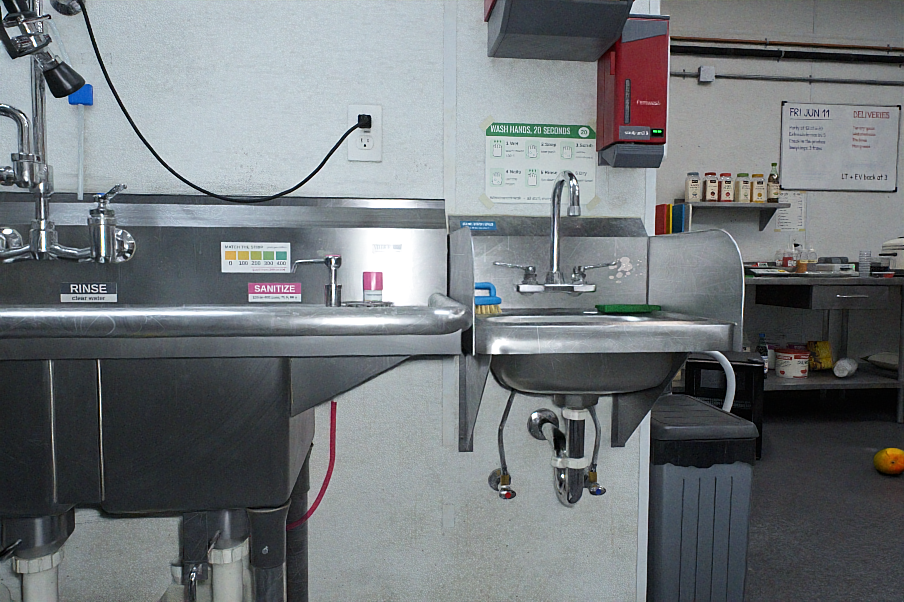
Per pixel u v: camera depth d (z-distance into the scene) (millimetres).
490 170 1265
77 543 1215
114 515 1221
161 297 1159
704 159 4242
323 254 1189
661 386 1118
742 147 4269
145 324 748
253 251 1173
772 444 3267
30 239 1053
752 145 4276
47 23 1054
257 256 1174
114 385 811
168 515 1233
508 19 1090
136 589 1234
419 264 1212
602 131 1249
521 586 1327
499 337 902
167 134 1190
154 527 1231
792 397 4412
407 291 1212
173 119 1190
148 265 1153
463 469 1297
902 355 3692
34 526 932
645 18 1178
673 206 3969
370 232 1197
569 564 1337
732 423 1425
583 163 1286
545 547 1329
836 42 4304
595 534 1340
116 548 1225
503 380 1021
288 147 1218
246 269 1173
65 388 805
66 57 1149
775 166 4305
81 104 1159
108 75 1131
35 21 984
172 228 1154
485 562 1315
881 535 2166
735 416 1492
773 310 4366
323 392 877
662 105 1188
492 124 1259
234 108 1202
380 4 1222
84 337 752
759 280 3518
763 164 4294
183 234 1157
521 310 1221
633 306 1196
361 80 1227
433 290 1218
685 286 1113
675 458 1399
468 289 937
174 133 1192
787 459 3014
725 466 1416
